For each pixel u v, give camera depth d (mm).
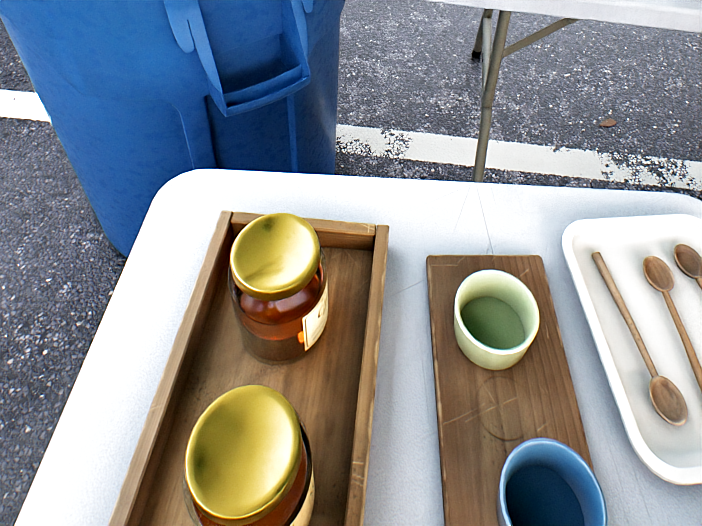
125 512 376
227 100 880
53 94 981
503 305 512
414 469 429
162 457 423
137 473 392
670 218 593
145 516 396
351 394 461
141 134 983
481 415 447
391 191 624
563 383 468
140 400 457
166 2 792
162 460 421
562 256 573
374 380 445
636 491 425
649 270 557
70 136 1052
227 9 858
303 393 460
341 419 447
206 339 489
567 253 556
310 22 1002
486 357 458
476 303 512
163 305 516
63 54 864
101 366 475
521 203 620
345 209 604
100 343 489
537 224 600
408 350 496
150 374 472
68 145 1092
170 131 984
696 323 522
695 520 413
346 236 549
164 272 541
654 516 414
